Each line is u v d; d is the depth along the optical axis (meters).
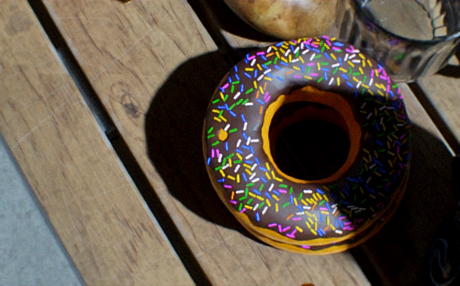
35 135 0.537
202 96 0.542
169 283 0.513
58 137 0.536
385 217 0.498
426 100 0.546
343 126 0.517
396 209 0.523
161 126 0.537
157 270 0.515
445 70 0.545
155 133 0.536
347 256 0.517
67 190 0.528
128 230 0.521
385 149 0.470
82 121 0.539
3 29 0.555
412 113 0.538
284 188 0.460
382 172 0.466
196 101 0.541
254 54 0.480
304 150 0.533
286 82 0.475
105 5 0.558
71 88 0.544
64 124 0.538
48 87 0.544
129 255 0.518
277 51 0.477
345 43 0.485
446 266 0.483
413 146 0.533
